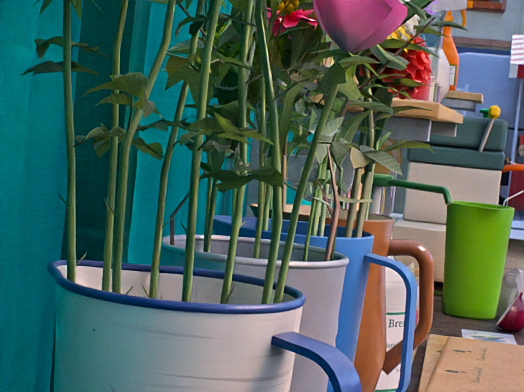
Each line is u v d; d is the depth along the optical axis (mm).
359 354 1260
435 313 2290
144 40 1544
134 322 628
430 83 1506
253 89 1056
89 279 736
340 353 653
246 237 960
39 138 1482
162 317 625
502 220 2248
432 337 1920
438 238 2642
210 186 940
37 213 1498
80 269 737
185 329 626
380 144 1263
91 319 640
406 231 2652
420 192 2777
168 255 863
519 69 18071
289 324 663
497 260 2261
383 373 1407
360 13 676
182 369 629
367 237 1075
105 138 775
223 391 637
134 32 1498
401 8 688
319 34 918
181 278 753
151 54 1995
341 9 679
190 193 630
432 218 2776
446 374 1640
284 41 1132
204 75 631
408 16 902
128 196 1546
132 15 1489
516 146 19764
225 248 956
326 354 641
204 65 631
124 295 629
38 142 1481
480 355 1803
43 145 1491
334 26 687
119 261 639
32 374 1535
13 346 1481
